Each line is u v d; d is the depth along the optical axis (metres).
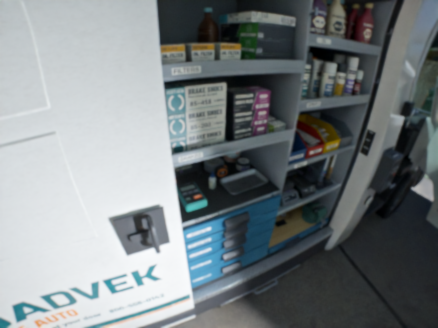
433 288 1.638
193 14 0.998
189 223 0.953
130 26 0.407
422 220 2.372
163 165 0.582
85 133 0.458
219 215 1.045
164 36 0.999
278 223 1.596
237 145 0.852
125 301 0.788
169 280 0.832
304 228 1.548
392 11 0.931
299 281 1.862
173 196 0.641
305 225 1.573
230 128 0.869
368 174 1.266
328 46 0.803
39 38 0.339
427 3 0.809
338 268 1.939
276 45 0.747
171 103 0.687
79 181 0.497
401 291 1.632
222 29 0.876
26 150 0.404
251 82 1.140
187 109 0.722
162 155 0.568
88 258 0.603
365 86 1.115
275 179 1.156
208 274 1.216
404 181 2.053
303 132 1.225
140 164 0.552
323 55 1.319
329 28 0.811
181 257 0.784
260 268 1.372
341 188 1.583
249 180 1.184
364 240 2.206
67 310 0.673
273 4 0.828
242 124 0.855
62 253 0.555
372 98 1.190
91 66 0.407
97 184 0.522
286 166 1.055
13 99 0.354
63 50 0.368
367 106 1.148
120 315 0.829
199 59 0.652
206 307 1.309
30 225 0.473
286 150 1.023
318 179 1.431
